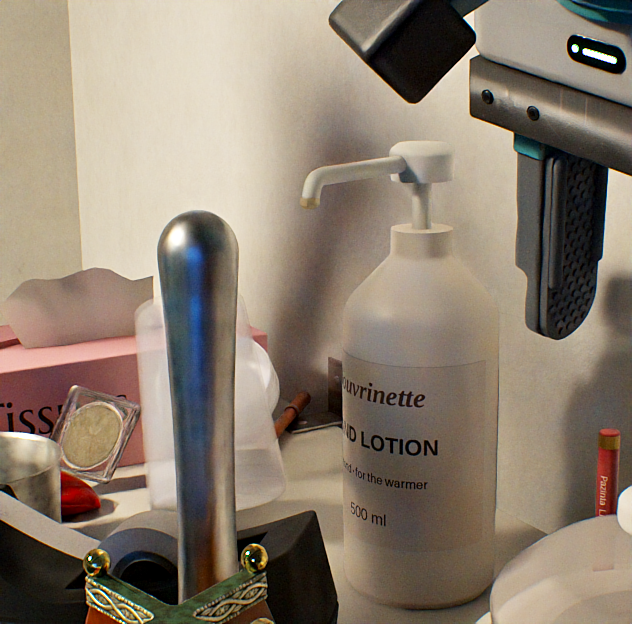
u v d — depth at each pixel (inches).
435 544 22.11
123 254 45.43
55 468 23.65
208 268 15.00
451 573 22.32
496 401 22.52
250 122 35.76
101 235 47.10
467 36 11.98
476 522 22.37
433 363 21.36
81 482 27.14
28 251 48.10
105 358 29.08
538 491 26.69
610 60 13.39
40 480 23.15
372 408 21.89
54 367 28.52
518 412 26.93
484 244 27.21
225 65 36.65
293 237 34.45
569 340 25.23
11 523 20.63
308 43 32.48
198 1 37.64
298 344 34.98
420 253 21.80
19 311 30.13
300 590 19.02
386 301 21.60
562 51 13.88
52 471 23.49
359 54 11.78
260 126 35.28
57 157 47.97
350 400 22.37
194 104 38.77
